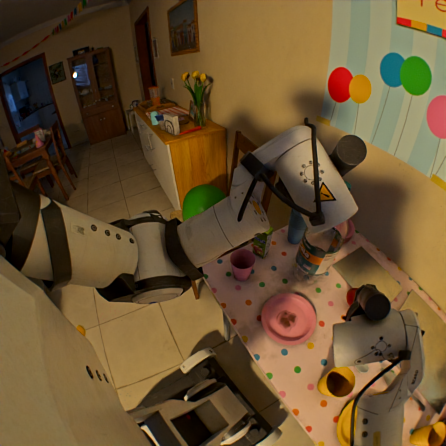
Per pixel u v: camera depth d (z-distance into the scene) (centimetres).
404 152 48.6
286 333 48.7
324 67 60.2
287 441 67.5
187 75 115.4
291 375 40.6
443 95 29.6
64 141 417.3
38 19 155.8
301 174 21.3
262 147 23.0
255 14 71.5
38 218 15.2
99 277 22.2
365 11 34.6
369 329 20.9
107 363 99.6
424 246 50.5
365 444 11.4
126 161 291.2
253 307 54.8
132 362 101.8
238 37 89.3
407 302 49.3
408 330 17.6
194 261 28.7
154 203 211.6
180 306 130.1
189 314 126.0
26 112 437.9
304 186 21.6
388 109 47.5
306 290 57.5
